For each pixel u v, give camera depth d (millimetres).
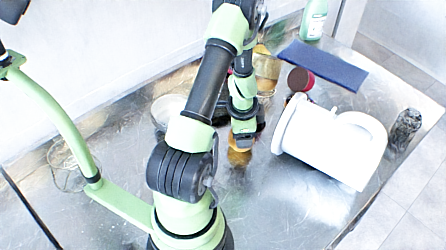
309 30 1148
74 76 754
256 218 776
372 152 727
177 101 896
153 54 899
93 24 701
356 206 828
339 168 761
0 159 732
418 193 2030
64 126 476
